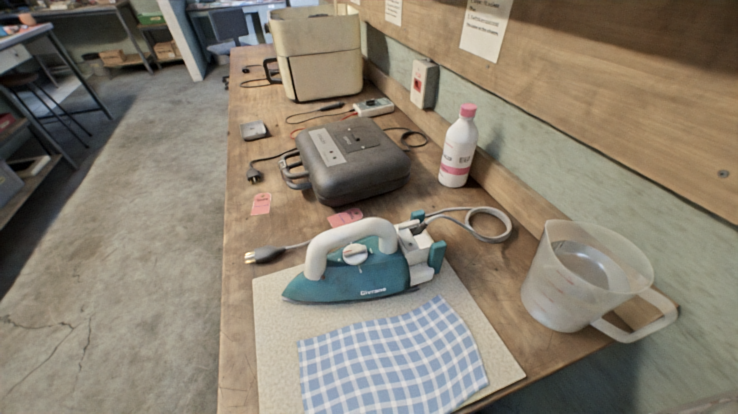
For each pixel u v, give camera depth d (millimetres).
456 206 621
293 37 897
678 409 364
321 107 992
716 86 275
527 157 538
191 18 3918
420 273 446
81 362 1233
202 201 2005
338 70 1002
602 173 414
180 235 1770
